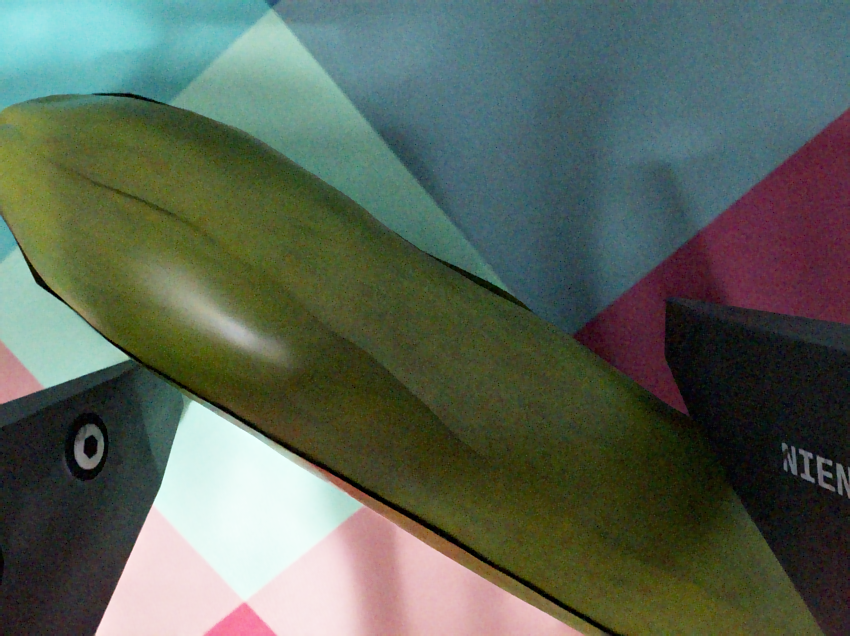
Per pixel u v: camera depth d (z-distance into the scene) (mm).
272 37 113
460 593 126
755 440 86
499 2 111
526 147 115
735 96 113
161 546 126
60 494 81
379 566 126
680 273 117
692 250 117
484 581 126
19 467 74
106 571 88
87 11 112
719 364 92
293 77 113
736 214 116
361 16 112
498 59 113
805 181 115
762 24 111
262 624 128
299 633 128
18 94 114
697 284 117
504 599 126
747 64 112
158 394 104
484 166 115
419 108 114
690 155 114
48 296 119
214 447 123
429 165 115
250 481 124
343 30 112
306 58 113
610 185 115
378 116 114
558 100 113
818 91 113
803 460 77
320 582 126
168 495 124
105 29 113
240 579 126
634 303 118
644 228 116
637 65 112
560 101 113
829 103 113
